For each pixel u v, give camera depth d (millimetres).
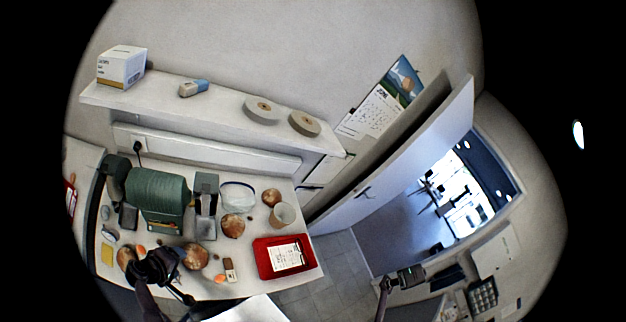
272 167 725
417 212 4048
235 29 294
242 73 404
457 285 814
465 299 641
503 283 391
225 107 348
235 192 641
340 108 654
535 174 456
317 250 1605
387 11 362
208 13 221
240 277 404
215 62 340
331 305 1149
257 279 434
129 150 336
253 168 682
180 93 265
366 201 1298
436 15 376
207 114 293
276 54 400
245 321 347
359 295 1375
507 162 745
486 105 944
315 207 1435
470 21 382
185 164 550
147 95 193
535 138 457
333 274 1463
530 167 518
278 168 746
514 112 657
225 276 370
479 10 293
